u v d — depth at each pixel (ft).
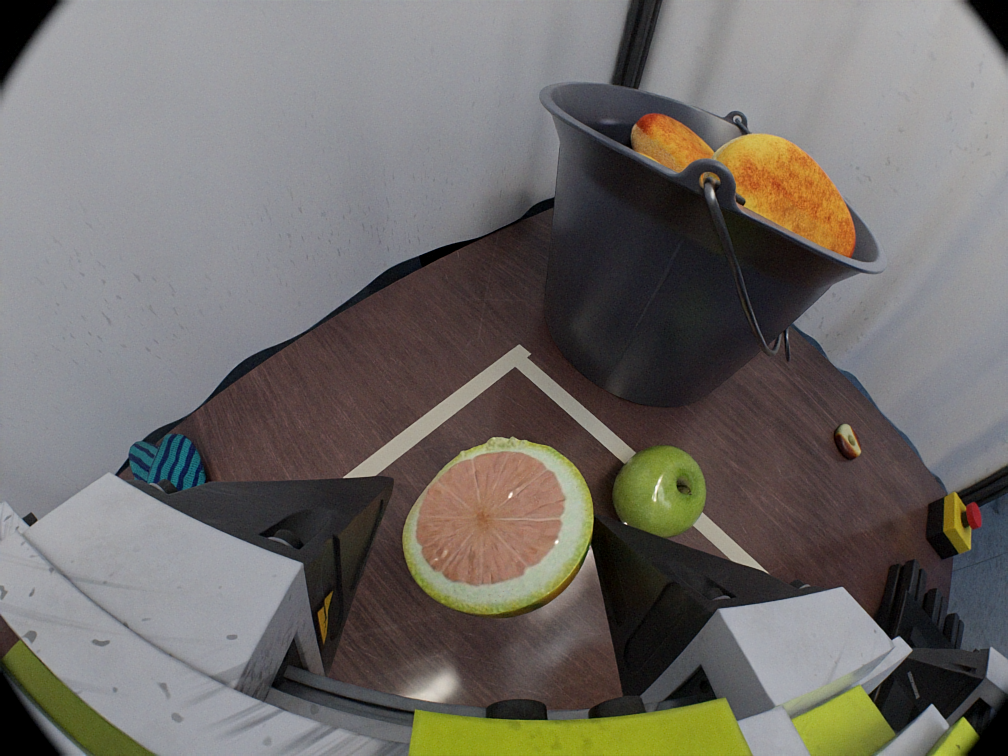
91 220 0.392
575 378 1.152
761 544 0.875
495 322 1.250
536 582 0.274
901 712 0.352
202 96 0.439
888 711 0.371
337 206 0.962
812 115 0.891
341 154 0.855
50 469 0.480
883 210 0.873
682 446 1.049
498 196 1.430
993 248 0.520
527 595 0.266
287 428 0.938
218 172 0.594
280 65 0.530
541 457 0.381
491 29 0.803
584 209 0.749
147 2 0.199
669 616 0.189
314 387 1.026
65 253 0.360
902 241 0.881
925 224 0.753
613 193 0.641
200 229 0.662
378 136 0.919
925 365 0.975
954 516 0.746
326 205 0.924
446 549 0.318
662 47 1.122
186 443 0.759
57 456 0.498
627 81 1.274
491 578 0.285
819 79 0.773
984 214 0.497
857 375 1.349
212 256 0.737
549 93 0.706
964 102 0.355
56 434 0.486
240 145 0.591
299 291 1.027
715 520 0.916
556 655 0.692
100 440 0.648
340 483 0.273
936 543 0.808
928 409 1.028
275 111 0.606
